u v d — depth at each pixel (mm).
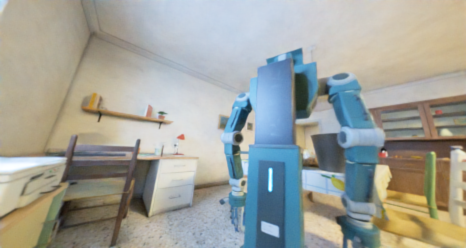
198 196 1840
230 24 1442
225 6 1263
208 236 1011
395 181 2019
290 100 439
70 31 1191
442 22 1318
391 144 2408
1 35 659
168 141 1996
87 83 1522
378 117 2372
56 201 628
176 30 1546
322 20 1353
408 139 2084
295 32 1502
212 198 1790
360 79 2369
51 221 584
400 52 1719
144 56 1933
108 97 1623
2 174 332
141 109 1827
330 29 1446
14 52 745
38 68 944
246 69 2229
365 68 2065
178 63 2153
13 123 861
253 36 1580
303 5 1223
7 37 689
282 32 1509
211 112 2552
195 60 2060
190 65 2191
